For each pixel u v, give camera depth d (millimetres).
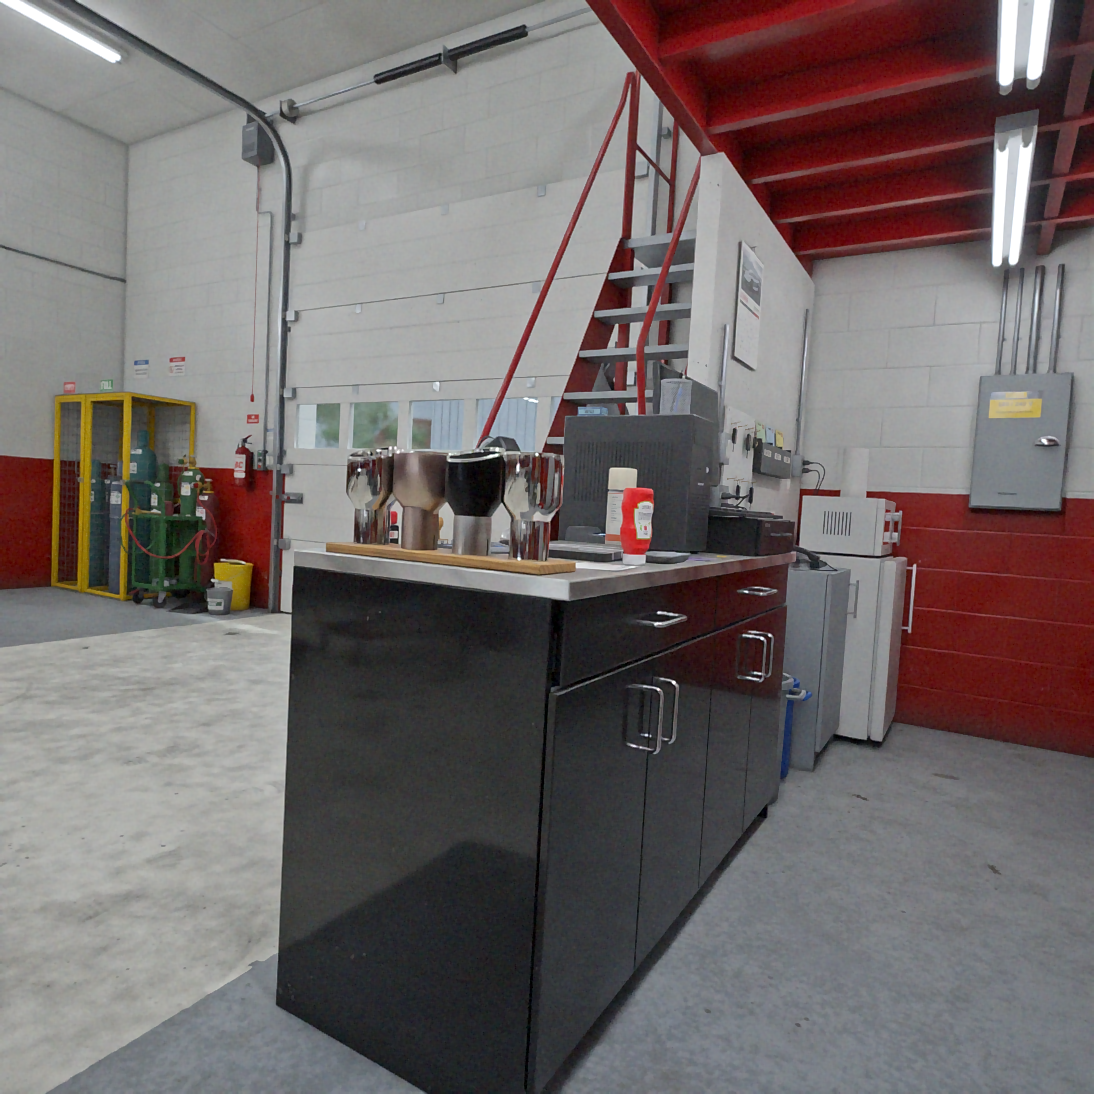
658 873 1552
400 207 5374
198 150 6554
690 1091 1288
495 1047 1177
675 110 2292
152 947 1604
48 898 1771
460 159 5091
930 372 3646
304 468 5853
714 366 2622
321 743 1369
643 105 4396
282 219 5830
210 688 3668
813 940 1768
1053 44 1952
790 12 1883
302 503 5866
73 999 1434
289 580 5964
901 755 3216
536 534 1180
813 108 2277
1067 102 2197
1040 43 1797
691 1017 1475
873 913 1906
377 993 1306
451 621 1209
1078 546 3355
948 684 3628
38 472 6633
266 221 6116
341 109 5658
